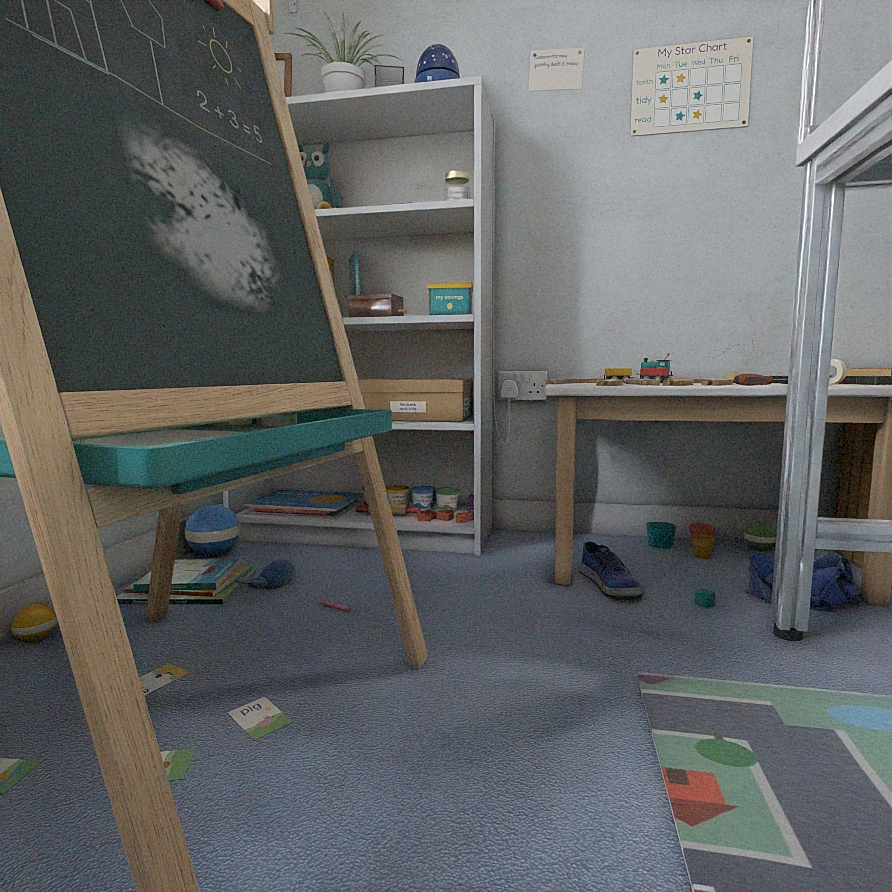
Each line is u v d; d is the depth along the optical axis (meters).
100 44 0.590
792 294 1.541
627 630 1.080
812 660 0.964
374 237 1.718
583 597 1.238
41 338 0.459
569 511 1.282
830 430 1.568
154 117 0.642
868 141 0.769
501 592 1.269
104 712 0.442
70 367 0.483
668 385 1.257
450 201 1.409
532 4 1.569
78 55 0.560
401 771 0.704
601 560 1.304
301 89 1.724
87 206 0.533
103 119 0.573
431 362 1.737
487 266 1.539
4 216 0.452
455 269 1.685
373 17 1.655
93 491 0.473
